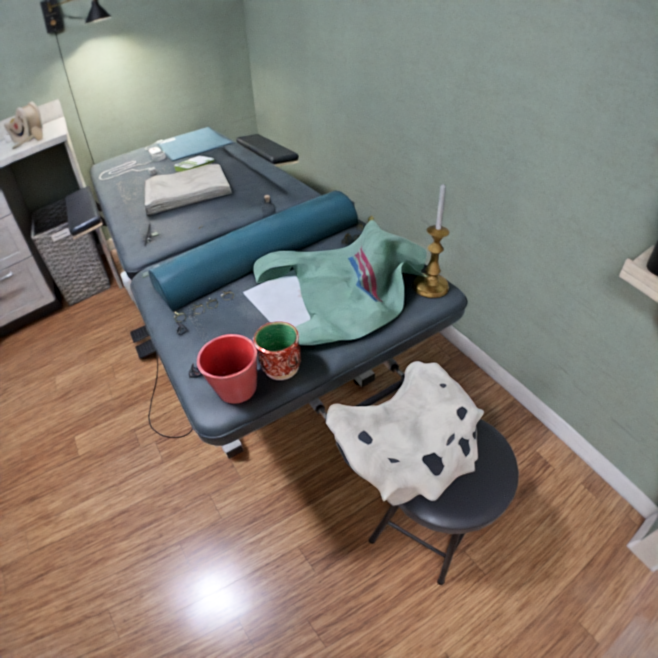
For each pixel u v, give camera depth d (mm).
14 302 1775
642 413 1046
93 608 1002
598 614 936
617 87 741
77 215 1461
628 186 840
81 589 1040
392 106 1421
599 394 1173
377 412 780
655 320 916
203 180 1457
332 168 1964
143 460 1383
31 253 1712
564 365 1264
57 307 1999
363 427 753
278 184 1471
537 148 1017
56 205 1965
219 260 1026
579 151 913
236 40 2041
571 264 1092
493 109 1075
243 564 1130
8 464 1345
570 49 786
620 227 907
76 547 1138
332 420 797
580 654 865
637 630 876
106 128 1958
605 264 992
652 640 844
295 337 816
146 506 1258
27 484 1290
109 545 1153
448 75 1143
